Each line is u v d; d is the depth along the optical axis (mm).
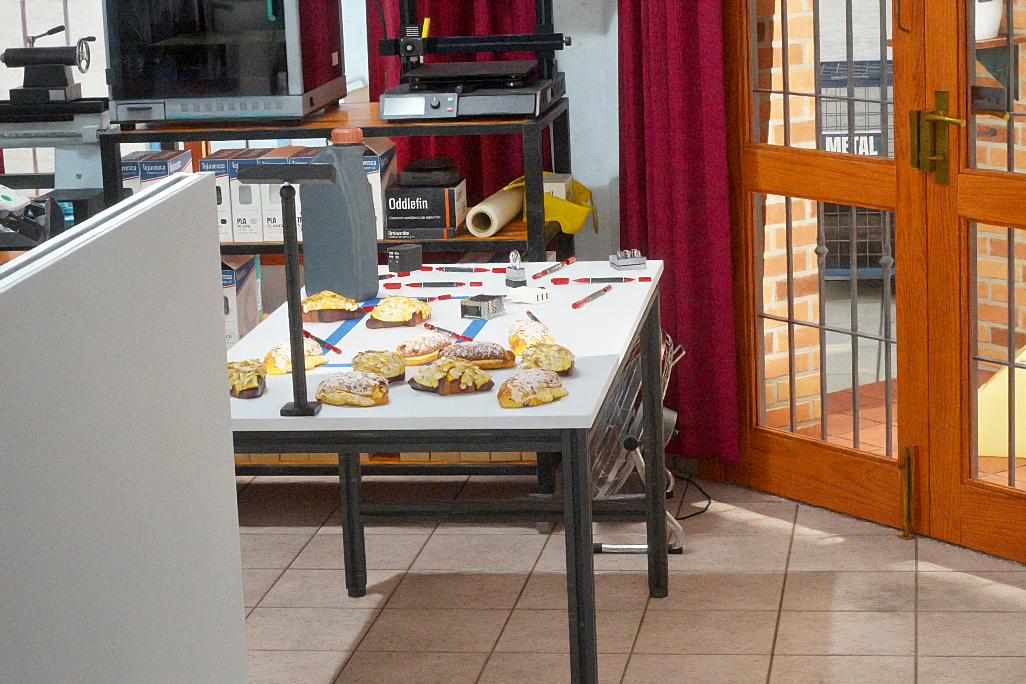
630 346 4998
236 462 6449
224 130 6241
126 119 6293
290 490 6828
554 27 6843
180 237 2676
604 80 6852
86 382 2353
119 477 2451
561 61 6859
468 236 6259
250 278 6506
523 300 5206
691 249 6471
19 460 2167
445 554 6170
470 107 6180
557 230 6403
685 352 6520
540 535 6297
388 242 6227
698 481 6735
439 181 6241
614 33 6787
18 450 2165
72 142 6538
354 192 5261
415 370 4625
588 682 4333
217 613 2803
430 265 5707
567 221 6440
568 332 4903
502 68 6344
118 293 2456
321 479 6929
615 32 6783
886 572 5867
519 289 5227
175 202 2659
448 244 6204
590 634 4314
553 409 4274
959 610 5568
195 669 2710
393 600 5824
